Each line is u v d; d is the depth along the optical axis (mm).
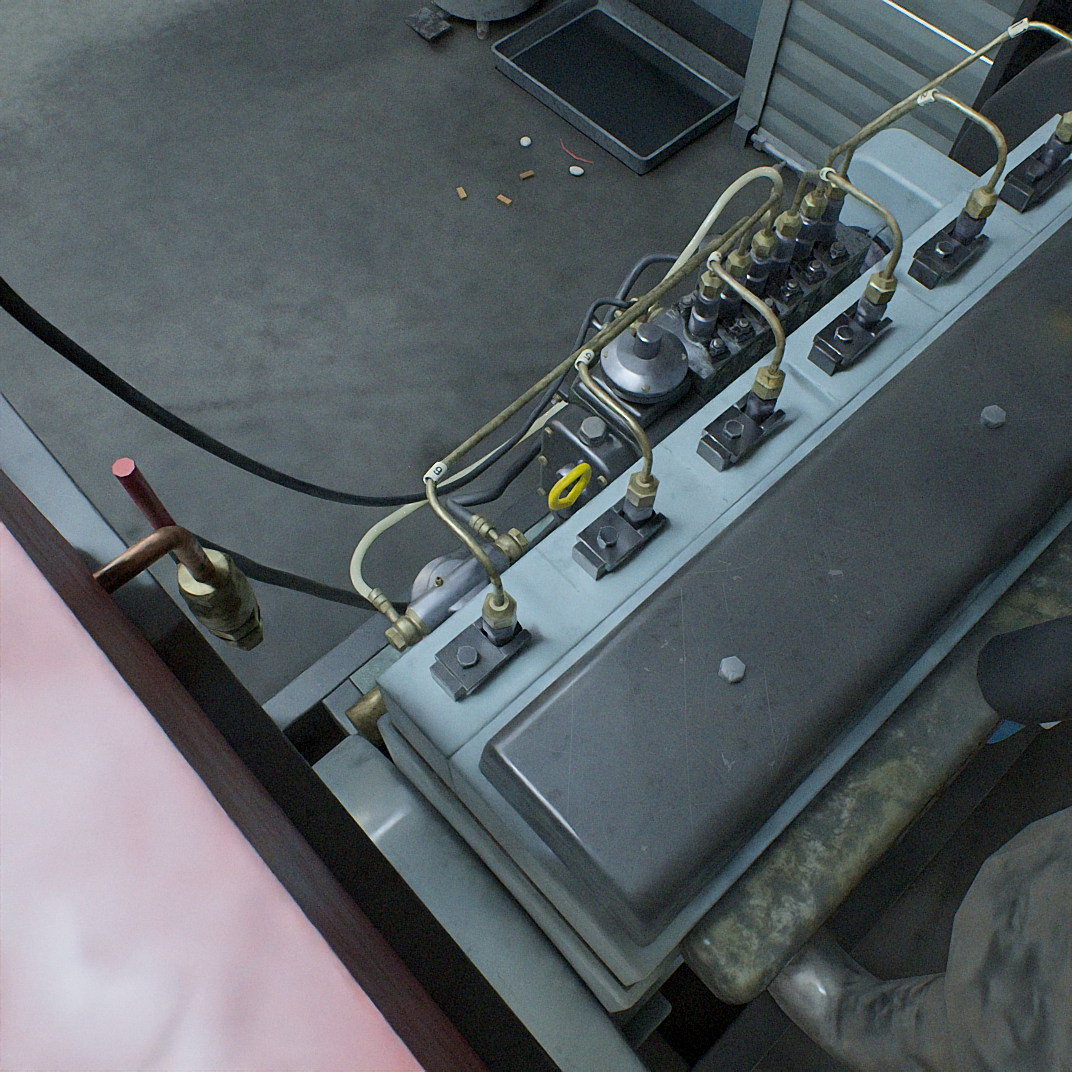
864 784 589
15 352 1754
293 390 1722
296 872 245
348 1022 181
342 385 1728
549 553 669
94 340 1768
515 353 1764
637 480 622
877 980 599
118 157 1980
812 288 946
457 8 2098
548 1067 374
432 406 1710
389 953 344
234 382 1729
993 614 644
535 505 1484
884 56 1690
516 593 655
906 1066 489
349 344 1770
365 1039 180
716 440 690
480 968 704
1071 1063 251
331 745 1434
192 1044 179
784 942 549
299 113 2044
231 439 1674
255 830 229
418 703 619
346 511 1612
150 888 192
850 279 1005
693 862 505
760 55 1869
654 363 850
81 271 1842
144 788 201
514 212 1922
